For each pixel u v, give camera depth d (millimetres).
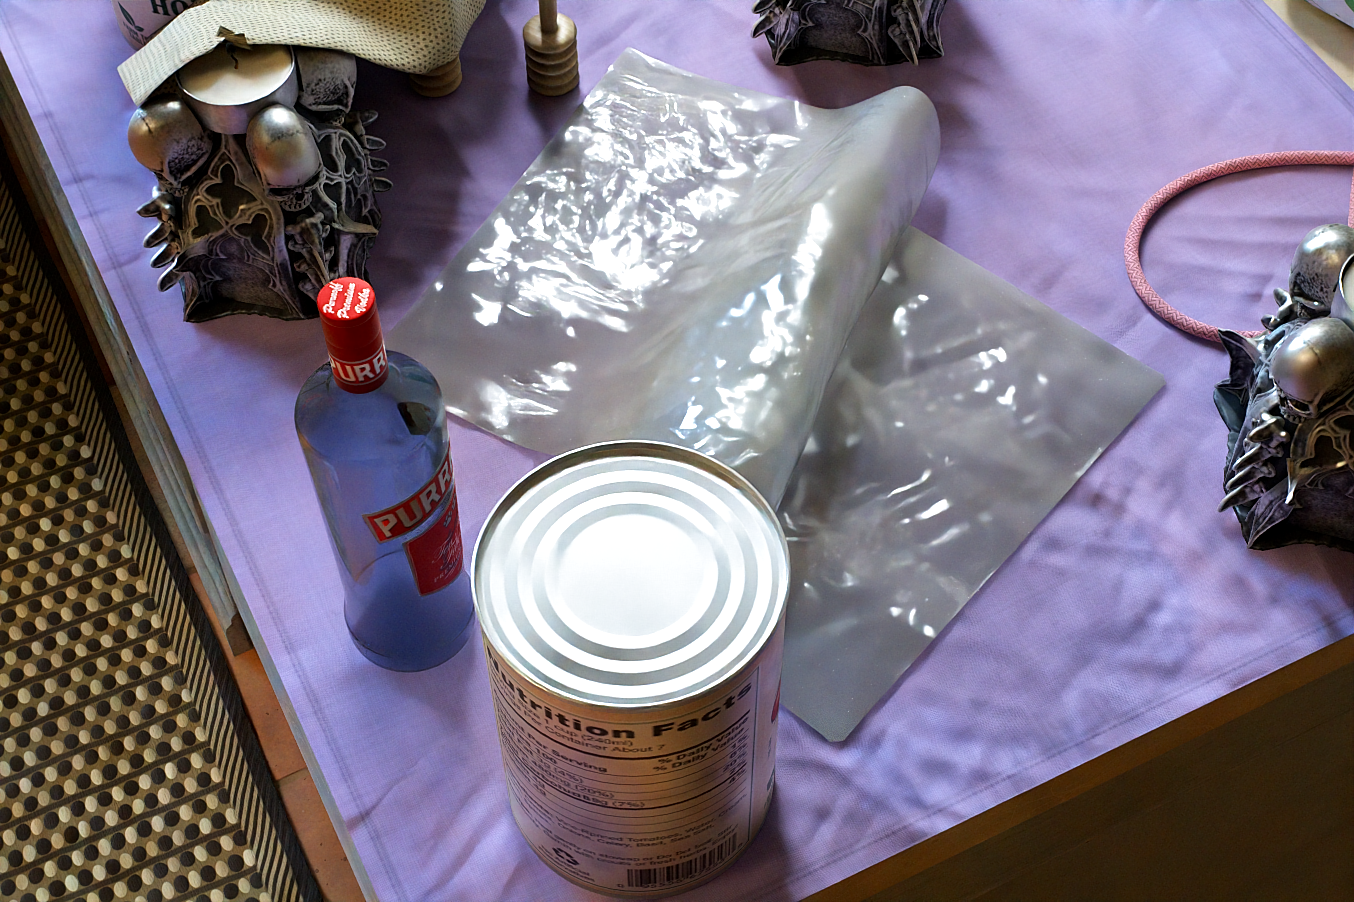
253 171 660
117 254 717
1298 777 802
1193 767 693
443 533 568
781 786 593
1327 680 689
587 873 564
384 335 695
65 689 1637
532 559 508
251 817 1569
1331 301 609
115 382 1834
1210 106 757
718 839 556
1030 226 722
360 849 582
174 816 1570
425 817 588
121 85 768
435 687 613
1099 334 693
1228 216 724
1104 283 706
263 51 654
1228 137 748
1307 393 590
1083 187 733
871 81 766
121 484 1756
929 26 765
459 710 608
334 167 679
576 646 493
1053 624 625
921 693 611
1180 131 750
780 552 508
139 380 1493
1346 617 626
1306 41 779
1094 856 755
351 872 1547
